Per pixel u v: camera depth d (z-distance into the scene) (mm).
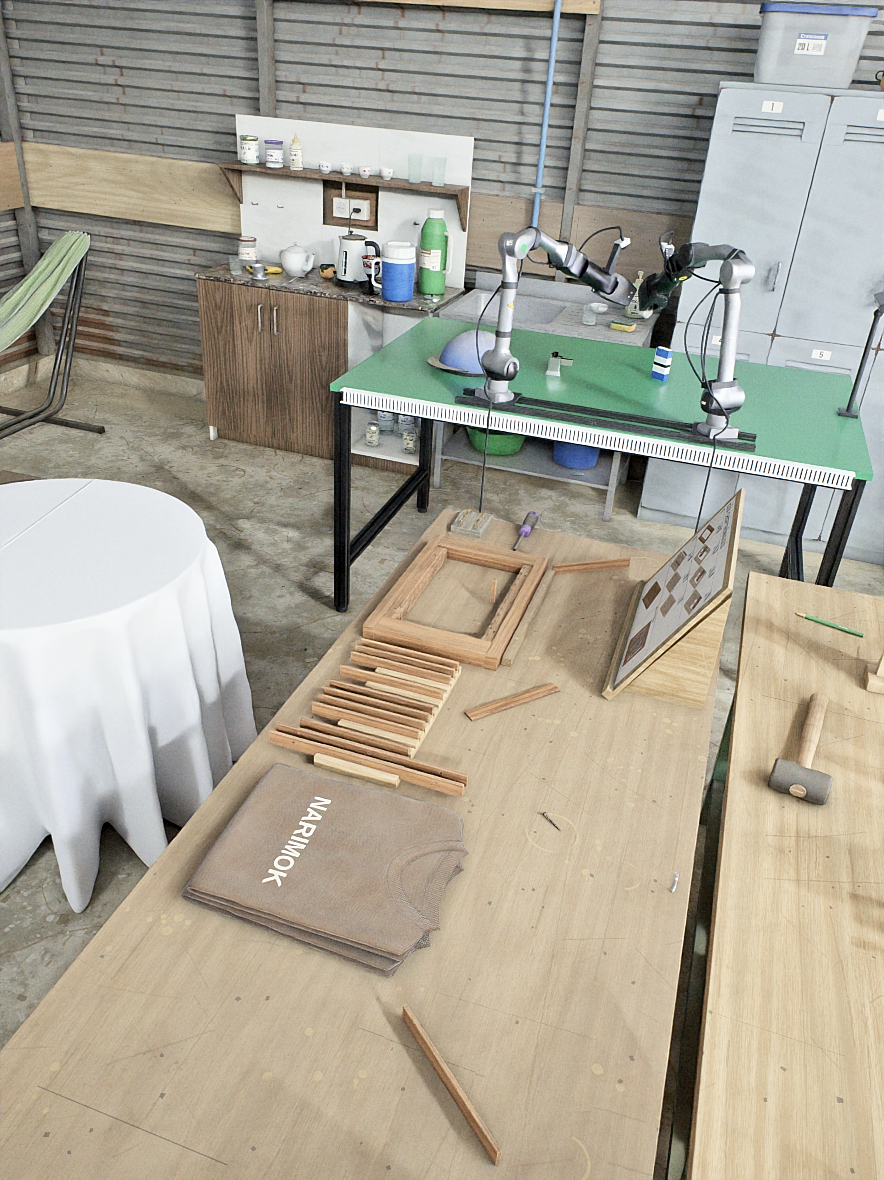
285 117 4475
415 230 4374
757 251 3586
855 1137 1065
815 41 3303
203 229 4892
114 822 2361
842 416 3006
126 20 4521
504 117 4157
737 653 3349
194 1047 1108
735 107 3388
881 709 1790
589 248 4226
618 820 1482
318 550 3831
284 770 1473
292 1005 1163
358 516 4131
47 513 2348
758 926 1317
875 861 1441
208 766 2301
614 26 3877
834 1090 1112
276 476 4453
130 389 5395
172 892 1304
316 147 4344
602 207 4143
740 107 3383
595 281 2909
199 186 4703
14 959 2078
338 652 1842
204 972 1197
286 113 4471
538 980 1217
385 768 1514
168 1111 1041
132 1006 1149
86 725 2138
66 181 4936
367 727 1612
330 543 3891
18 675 1933
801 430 2864
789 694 1814
